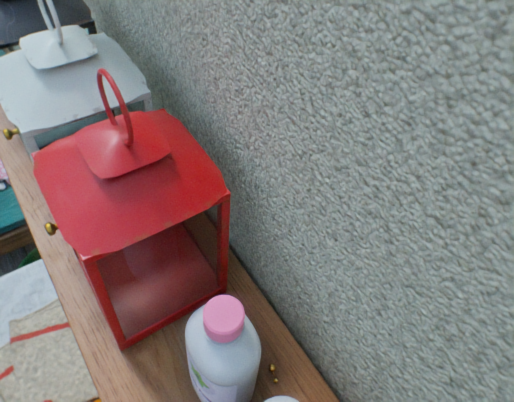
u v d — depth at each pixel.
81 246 0.337
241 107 0.395
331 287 0.383
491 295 0.235
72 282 0.516
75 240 0.340
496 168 0.203
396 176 0.261
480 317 0.247
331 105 0.286
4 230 1.636
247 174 0.440
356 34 0.243
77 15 0.543
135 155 0.349
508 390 0.251
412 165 0.246
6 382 0.861
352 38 0.247
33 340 0.902
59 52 0.429
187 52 0.448
